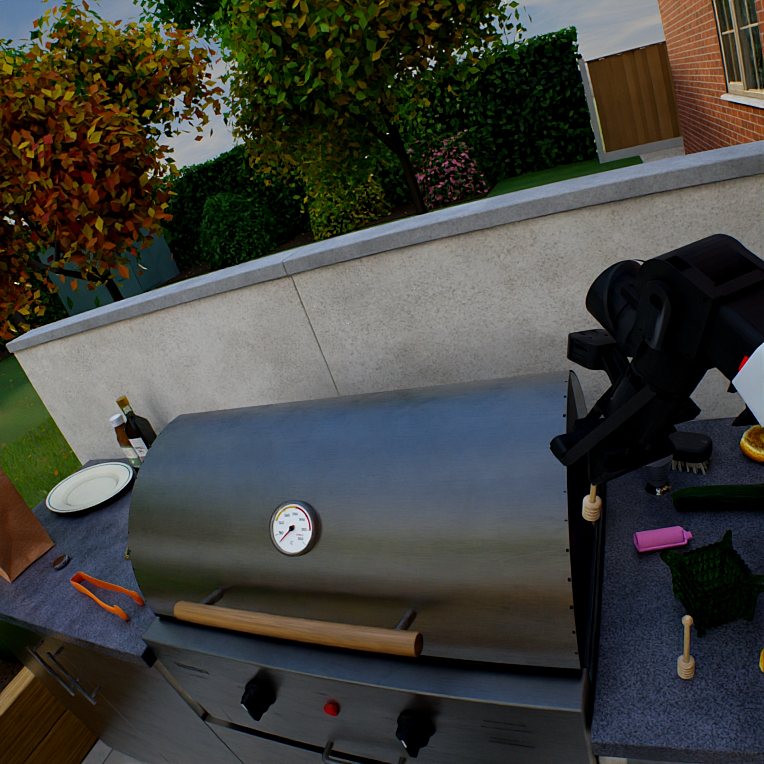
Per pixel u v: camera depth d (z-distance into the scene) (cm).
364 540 70.1
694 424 99.1
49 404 178.7
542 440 64.3
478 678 65.3
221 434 92.4
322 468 77.1
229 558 80.6
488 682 64.3
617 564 77.4
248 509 80.2
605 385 103.9
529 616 60.3
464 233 98.8
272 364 131.7
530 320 102.9
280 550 74.5
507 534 61.6
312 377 129.3
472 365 112.4
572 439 45.7
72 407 173.9
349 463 75.5
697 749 50.7
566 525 58.7
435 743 72.7
